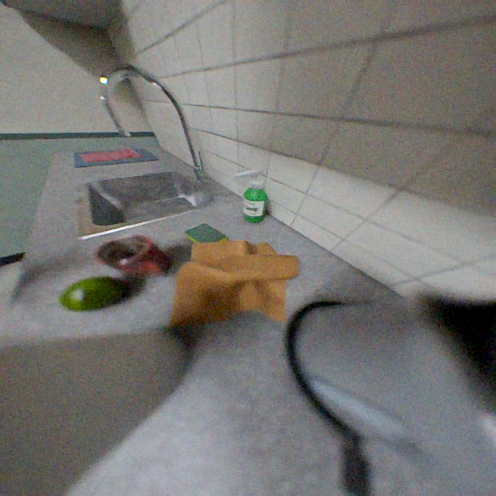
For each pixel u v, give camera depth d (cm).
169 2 32.5
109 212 57.9
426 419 6.7
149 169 74.3
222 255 33.5
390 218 23.4
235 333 22.9
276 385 18.9
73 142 89.7
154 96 67.2
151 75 35.9
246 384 18.8
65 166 71.1
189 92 45.3
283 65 22.9
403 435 7.7
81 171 67.6
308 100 23.0
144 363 12.4
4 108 70.6
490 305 9.6
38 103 74.2
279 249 37.1
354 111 19.7
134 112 93.3
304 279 30.9
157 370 13.5
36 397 6.1
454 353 6.5
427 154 17.1
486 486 5.3
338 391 11.9
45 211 43.6
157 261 26.8
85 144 92.9
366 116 19.1
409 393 7.4
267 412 17.2
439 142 16.0
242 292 25.7
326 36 17.9
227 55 29.1
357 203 26.0
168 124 73.3
